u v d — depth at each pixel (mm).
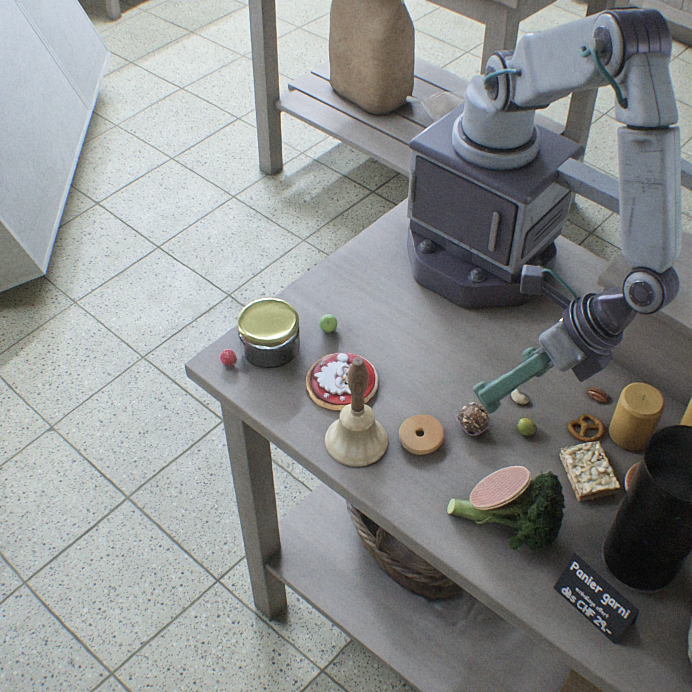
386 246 1441
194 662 1759
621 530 1005
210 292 2452
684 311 1158
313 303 1355
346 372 1249
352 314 1341
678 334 1169
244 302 2427
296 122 2991
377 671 1754
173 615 1827
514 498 1050
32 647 1765
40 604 1832
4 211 2196
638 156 845
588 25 873
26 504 1996
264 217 2661
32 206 2333
